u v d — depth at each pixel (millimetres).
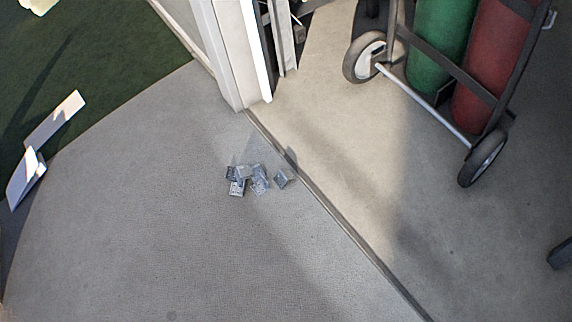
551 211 886
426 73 1057
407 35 986
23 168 1103
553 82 1139
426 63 1026
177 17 1230
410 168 1016
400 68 1202
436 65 1011
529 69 1180
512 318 751
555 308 735
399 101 1142
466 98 953
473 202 939
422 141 1058
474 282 823
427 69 1042
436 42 941
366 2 1326
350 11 1405
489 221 903
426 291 832
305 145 1088
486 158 811
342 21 1373
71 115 1268
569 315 711
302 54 1290
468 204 938
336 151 1068
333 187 1010
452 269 851
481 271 835
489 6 699
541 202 906
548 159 975
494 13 693
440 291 826
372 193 988
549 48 1239
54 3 1864
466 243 882
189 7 1003
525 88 1132
